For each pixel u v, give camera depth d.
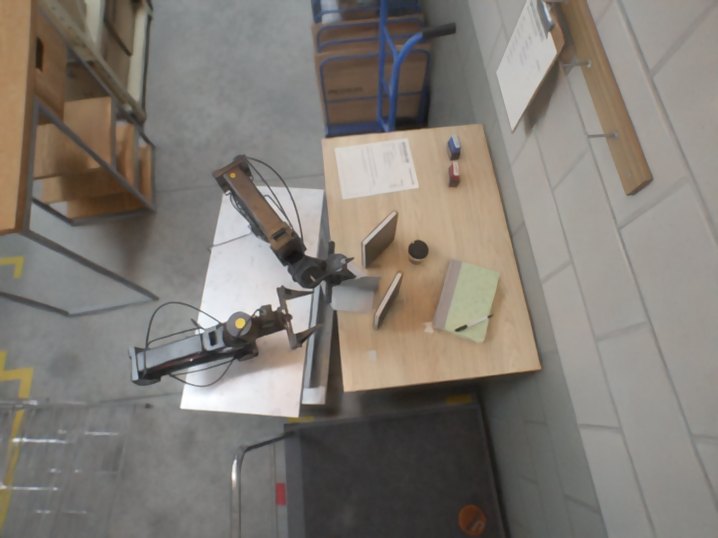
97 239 2.424
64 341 2.234
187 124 2.678
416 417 1.898
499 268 1.388
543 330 1.264
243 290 1.373
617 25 0.804
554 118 1.067
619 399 0.921
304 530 1.762
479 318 1.298
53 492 2.002
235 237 1.435
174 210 2.478
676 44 0.676
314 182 2.525
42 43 1.707
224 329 1.018
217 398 1.263
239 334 0.948
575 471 1.158
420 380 1.275
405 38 2.287
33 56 1.630
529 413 1.442
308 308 1.350
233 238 1.433
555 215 1.115
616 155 0.815
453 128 1.570
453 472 1.823
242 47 2.881
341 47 2.298
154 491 1.994
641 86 0.757
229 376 1.284
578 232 1.012
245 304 1.357
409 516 1.771
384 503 1.788
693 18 0.644
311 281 1.000
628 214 0.825
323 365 2.027
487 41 1.463
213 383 1.260
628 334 0.865
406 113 2.583
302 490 1.811
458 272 1.348
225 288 1.376
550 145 1.102
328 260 1.044
